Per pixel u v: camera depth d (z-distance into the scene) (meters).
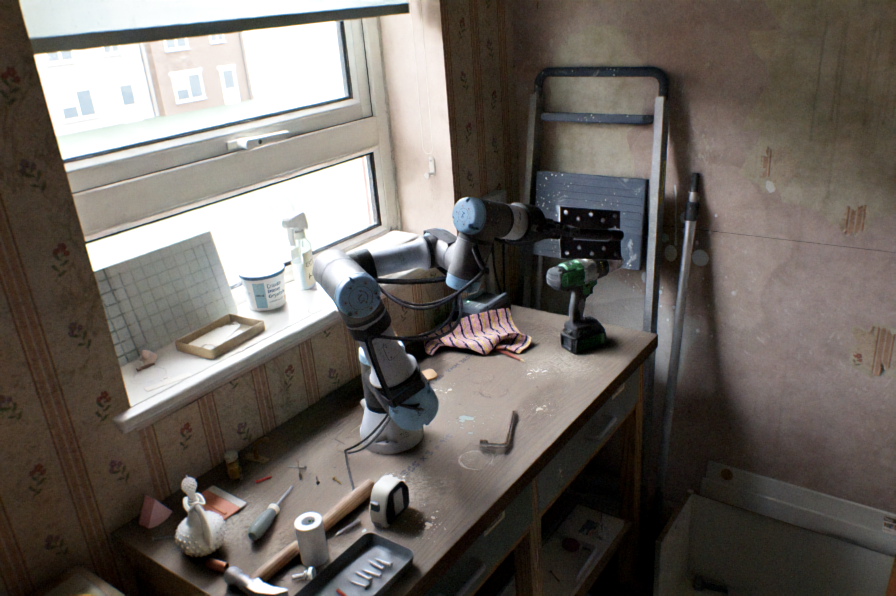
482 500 1.316
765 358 2.003
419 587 1.153
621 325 2.230
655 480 2.359
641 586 2.158
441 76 1.886
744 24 1.745
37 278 1.140
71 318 1.194
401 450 1.470
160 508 1.316
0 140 1.065
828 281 1.839
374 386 1.318
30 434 1.171
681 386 2.184
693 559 2.155
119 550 1.308
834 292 1.839
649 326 2.016
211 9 1.394
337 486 1.385
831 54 1.663
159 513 1.316
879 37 1.600
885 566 1.822
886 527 1.948
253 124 1.698
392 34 1.929
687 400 2.189
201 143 1.590
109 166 1.432
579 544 1.929
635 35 1.902
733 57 1.785
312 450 1.502
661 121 1.878
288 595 1.120
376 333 1.254
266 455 1.497
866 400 1.886
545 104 2.120
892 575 1.128
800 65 1.707
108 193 1.421
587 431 1.675
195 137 1.582
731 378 2.082
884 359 1.825
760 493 2.127
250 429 1.545
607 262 1.771
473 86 1.986
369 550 1.214
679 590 2.109
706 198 1.944
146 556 1.247
